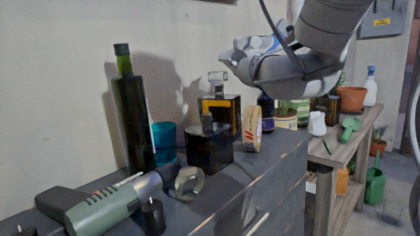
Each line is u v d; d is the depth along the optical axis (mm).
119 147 599
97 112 546
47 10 448
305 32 265
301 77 294
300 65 291
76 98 508
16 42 421
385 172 2027
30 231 323
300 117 1092
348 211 1280
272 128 734
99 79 539
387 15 2032
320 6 238
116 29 551
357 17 235
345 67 2176
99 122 552
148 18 609
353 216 1550
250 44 463
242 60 477
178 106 727
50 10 452
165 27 652
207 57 792
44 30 449
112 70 558
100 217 349
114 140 587
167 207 426
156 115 671
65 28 474
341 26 241
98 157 562
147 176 442
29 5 427
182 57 712
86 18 500
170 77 689
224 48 851
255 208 522
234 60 499
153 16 619
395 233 1387
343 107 1255
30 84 445
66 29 476
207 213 401
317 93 327
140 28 597
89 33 509
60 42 471
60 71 478
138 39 597
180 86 722
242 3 893
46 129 474
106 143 572
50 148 484
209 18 774
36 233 328
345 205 1329
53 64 468
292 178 669
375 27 2113
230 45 874
